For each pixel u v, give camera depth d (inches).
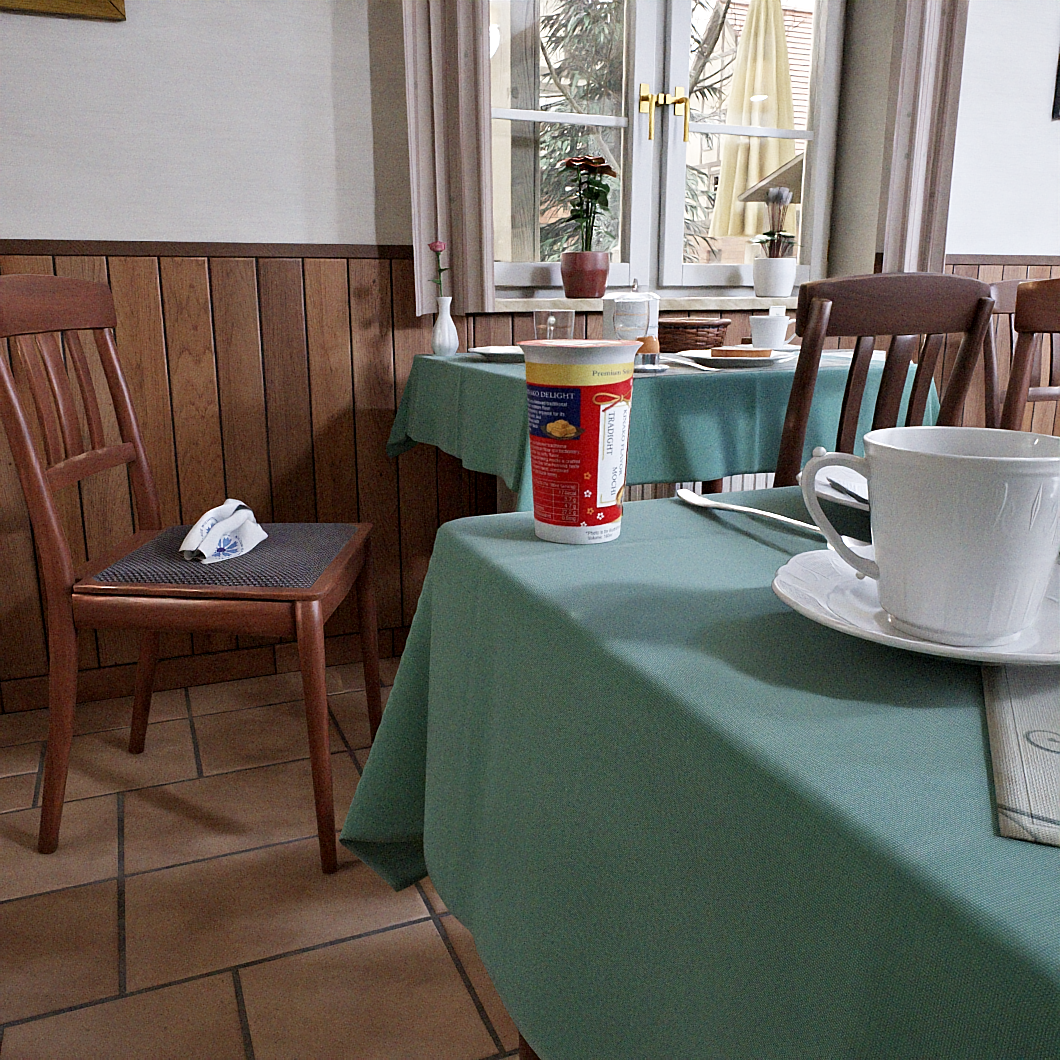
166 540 64.18
